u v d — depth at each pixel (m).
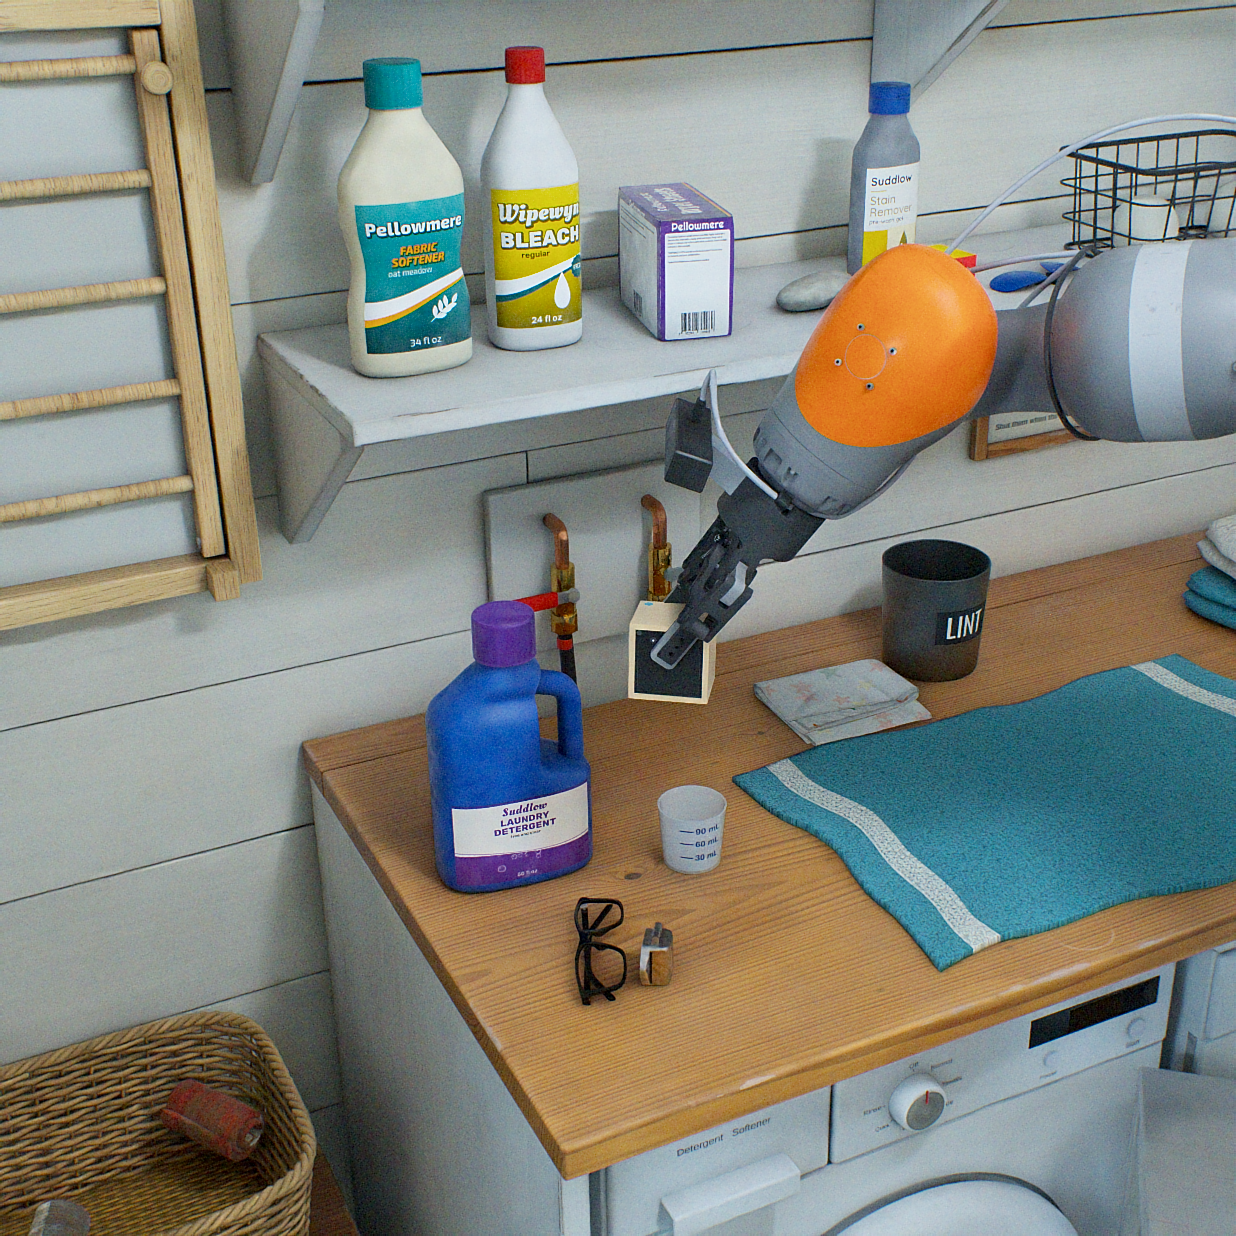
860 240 1.715
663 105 1.748
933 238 1.960
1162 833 1.646
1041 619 2.092
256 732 1.819
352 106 1.608
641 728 1.857
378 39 1.595
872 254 1.719
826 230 1.892
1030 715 1.857
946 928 1.508
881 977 1.456
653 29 1.712
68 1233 1.675
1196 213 2.062
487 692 1.501
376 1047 1.825
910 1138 1.533
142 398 1.589
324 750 1.824
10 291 1.523
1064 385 1.179
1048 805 1.694
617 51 1.704
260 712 1.811
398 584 1.824
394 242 1.460
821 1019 1.407
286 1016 1.978
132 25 1.454
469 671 1.524
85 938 1.823
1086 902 1.541
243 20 1.462
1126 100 2.008
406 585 1.829
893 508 2.091
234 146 1.574
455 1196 1.633
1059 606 2.125
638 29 1.705
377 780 1.765
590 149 1.731
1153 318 1.111
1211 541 2.085
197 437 1.620
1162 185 2.081
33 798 1.735
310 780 1.860
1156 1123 1.529
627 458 1.893
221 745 1.806
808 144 1.841
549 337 1.579
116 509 1.642
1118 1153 1.686
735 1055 1.368
